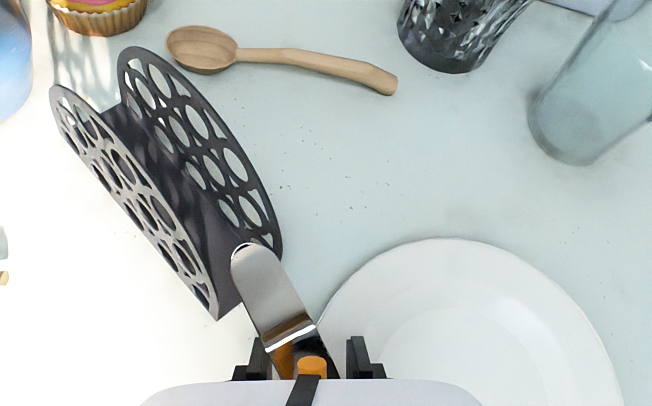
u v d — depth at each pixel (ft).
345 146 1.227
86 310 0.987
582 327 1.104
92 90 1.163
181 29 1.219
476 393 1.046
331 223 1.146
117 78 1.185
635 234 1.284
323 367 0.612
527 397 1.062
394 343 1.053
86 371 0.948
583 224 1.267
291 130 1.217
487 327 1.103
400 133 1.270
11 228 1.019
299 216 1.139
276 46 1.301
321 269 1.102
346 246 1.132
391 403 0.546
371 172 1.214
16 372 0.927
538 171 1.302
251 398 0.553
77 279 1.005
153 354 0.979
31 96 1.131
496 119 1.340
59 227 1.036
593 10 1.524
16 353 0.938
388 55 1.355
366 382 0.589
